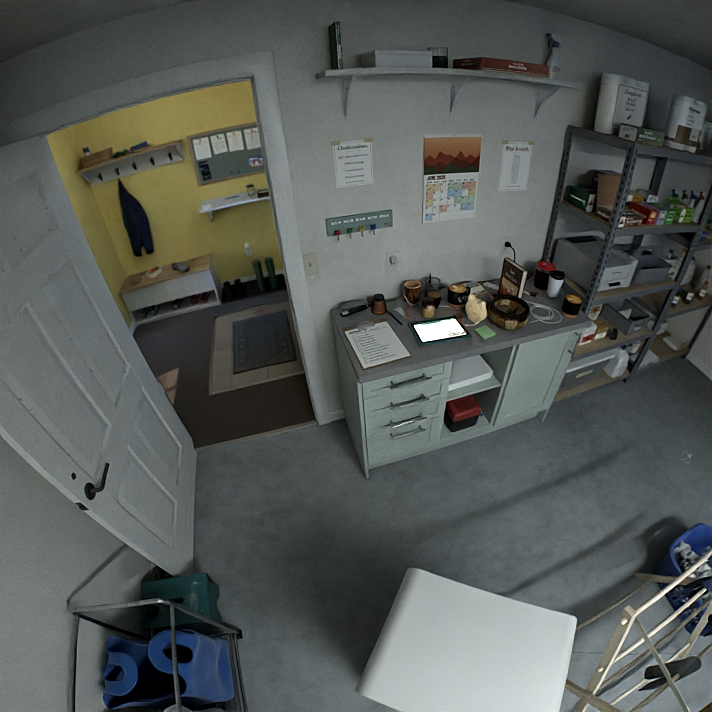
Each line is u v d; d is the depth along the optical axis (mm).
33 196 936
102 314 1394
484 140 1489
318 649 1428
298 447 2325
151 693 1059
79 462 1054
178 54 956
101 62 876
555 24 1146
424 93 1290
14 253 840
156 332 3439
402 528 1880
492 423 2171
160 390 2021
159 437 1778
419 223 1705
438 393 1784
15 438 761
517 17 1112
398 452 2027
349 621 1525
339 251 1692
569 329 1694
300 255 1631
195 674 974
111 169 2765
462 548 1765
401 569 1709
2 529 782
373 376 1508
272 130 1236
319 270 1729
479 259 1944
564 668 683
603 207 1576
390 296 1948
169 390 2787
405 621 826
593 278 1682
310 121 1266
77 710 733
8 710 504
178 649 1323
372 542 1830
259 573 1716
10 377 790
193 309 3675
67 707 703
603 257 1576
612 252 1851
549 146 1574
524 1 1026
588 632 1345
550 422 2336
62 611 902
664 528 1657
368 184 1510
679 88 1433
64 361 1074
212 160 3065
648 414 2293
